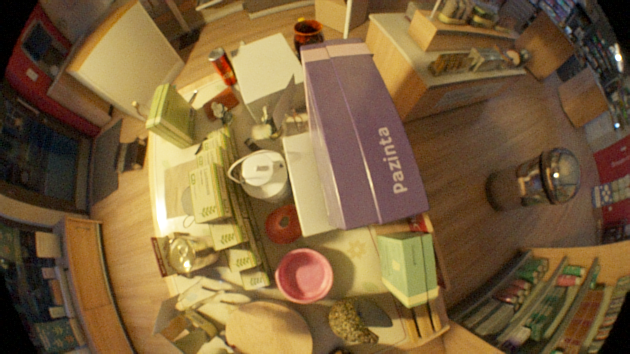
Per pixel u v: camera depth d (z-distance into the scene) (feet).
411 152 0.352
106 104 4.408
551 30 2.709
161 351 2.911
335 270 1.283
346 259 1.301
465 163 4.132
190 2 4.553
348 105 0.379
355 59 0.414
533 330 1.341
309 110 0.609
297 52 1.647
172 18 4.755
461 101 3.914
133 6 2.282
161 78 4.465
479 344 1.782
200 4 4.535
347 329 0.842
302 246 1.329
